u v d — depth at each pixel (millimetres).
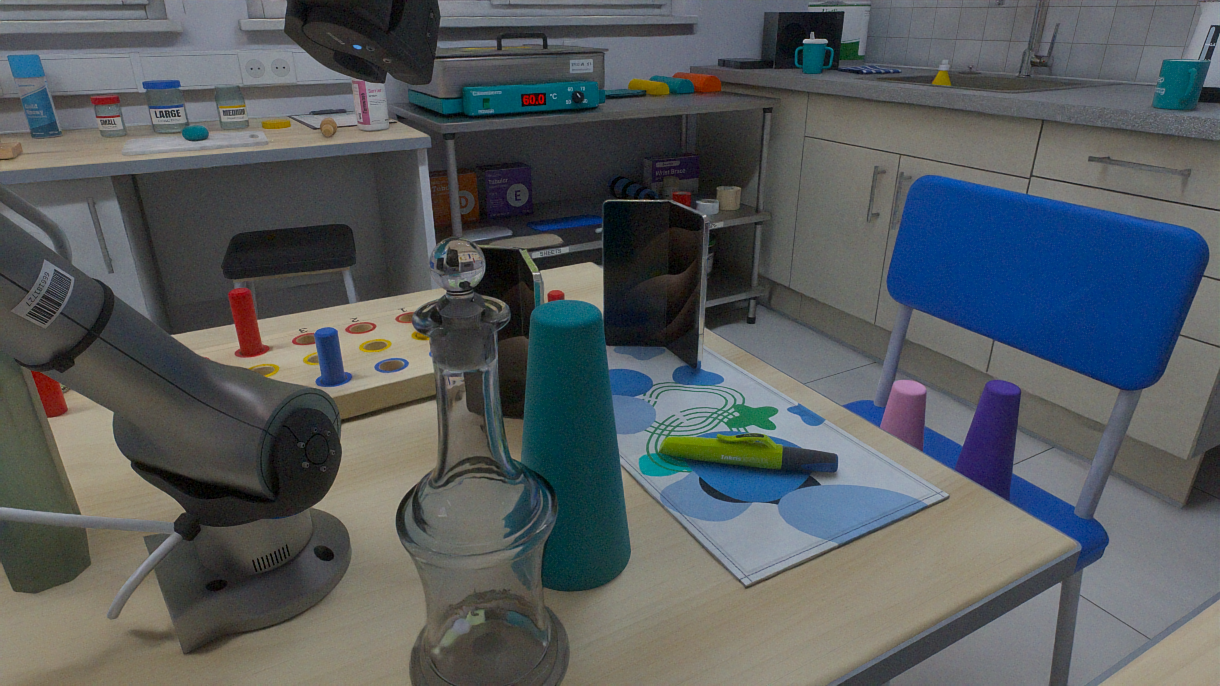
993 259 1016
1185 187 1528
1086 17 2151
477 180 2525
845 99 2261
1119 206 1645
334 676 395
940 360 2224
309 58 2173
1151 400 1666
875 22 2790
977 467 955
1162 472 1737
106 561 479
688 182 2812
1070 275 928
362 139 1813
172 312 2270
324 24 487
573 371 409
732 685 389
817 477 556
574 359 407
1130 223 867
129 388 347
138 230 1941
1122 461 1813
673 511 519
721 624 427
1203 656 330
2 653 410
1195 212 1521
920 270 1115
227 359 694
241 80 2109
